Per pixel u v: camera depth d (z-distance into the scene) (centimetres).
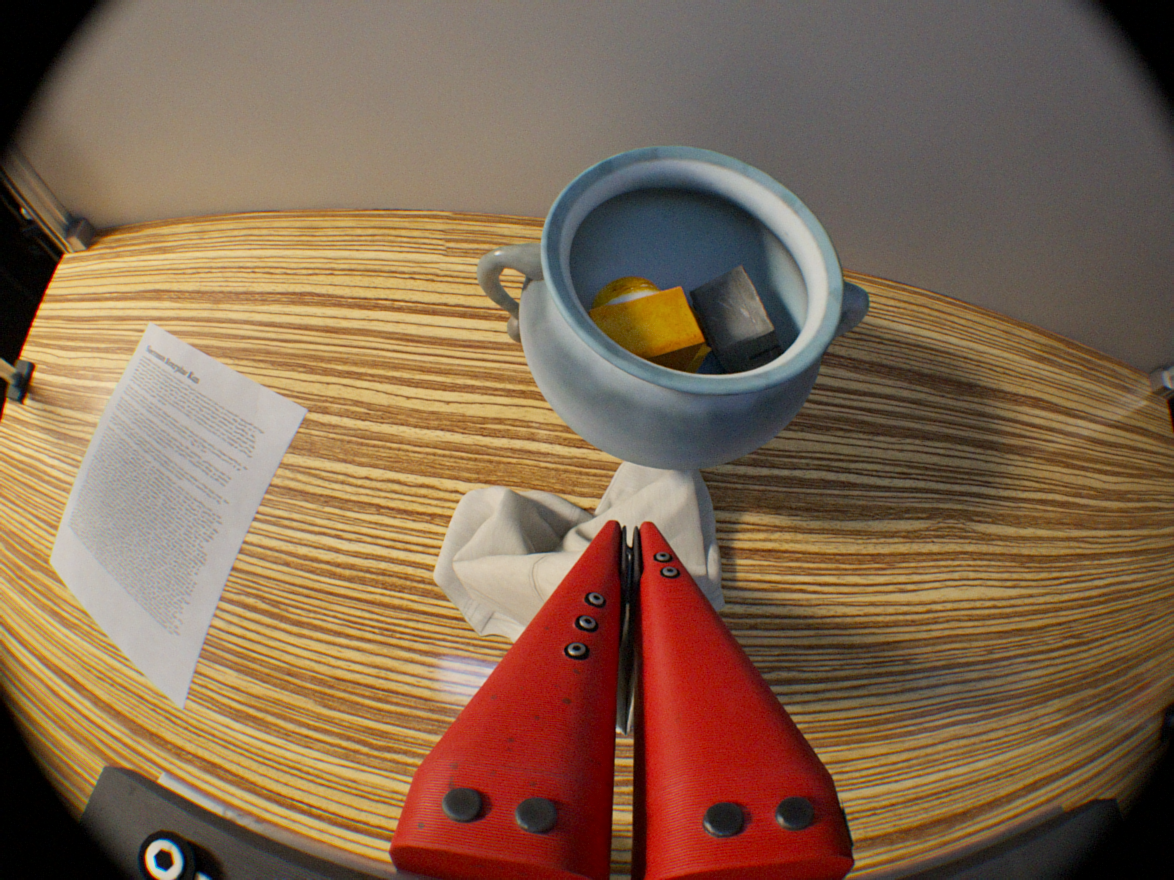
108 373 42.1
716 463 32.5
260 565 37.9
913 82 29.1
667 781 5.1
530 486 42.3
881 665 38.8
